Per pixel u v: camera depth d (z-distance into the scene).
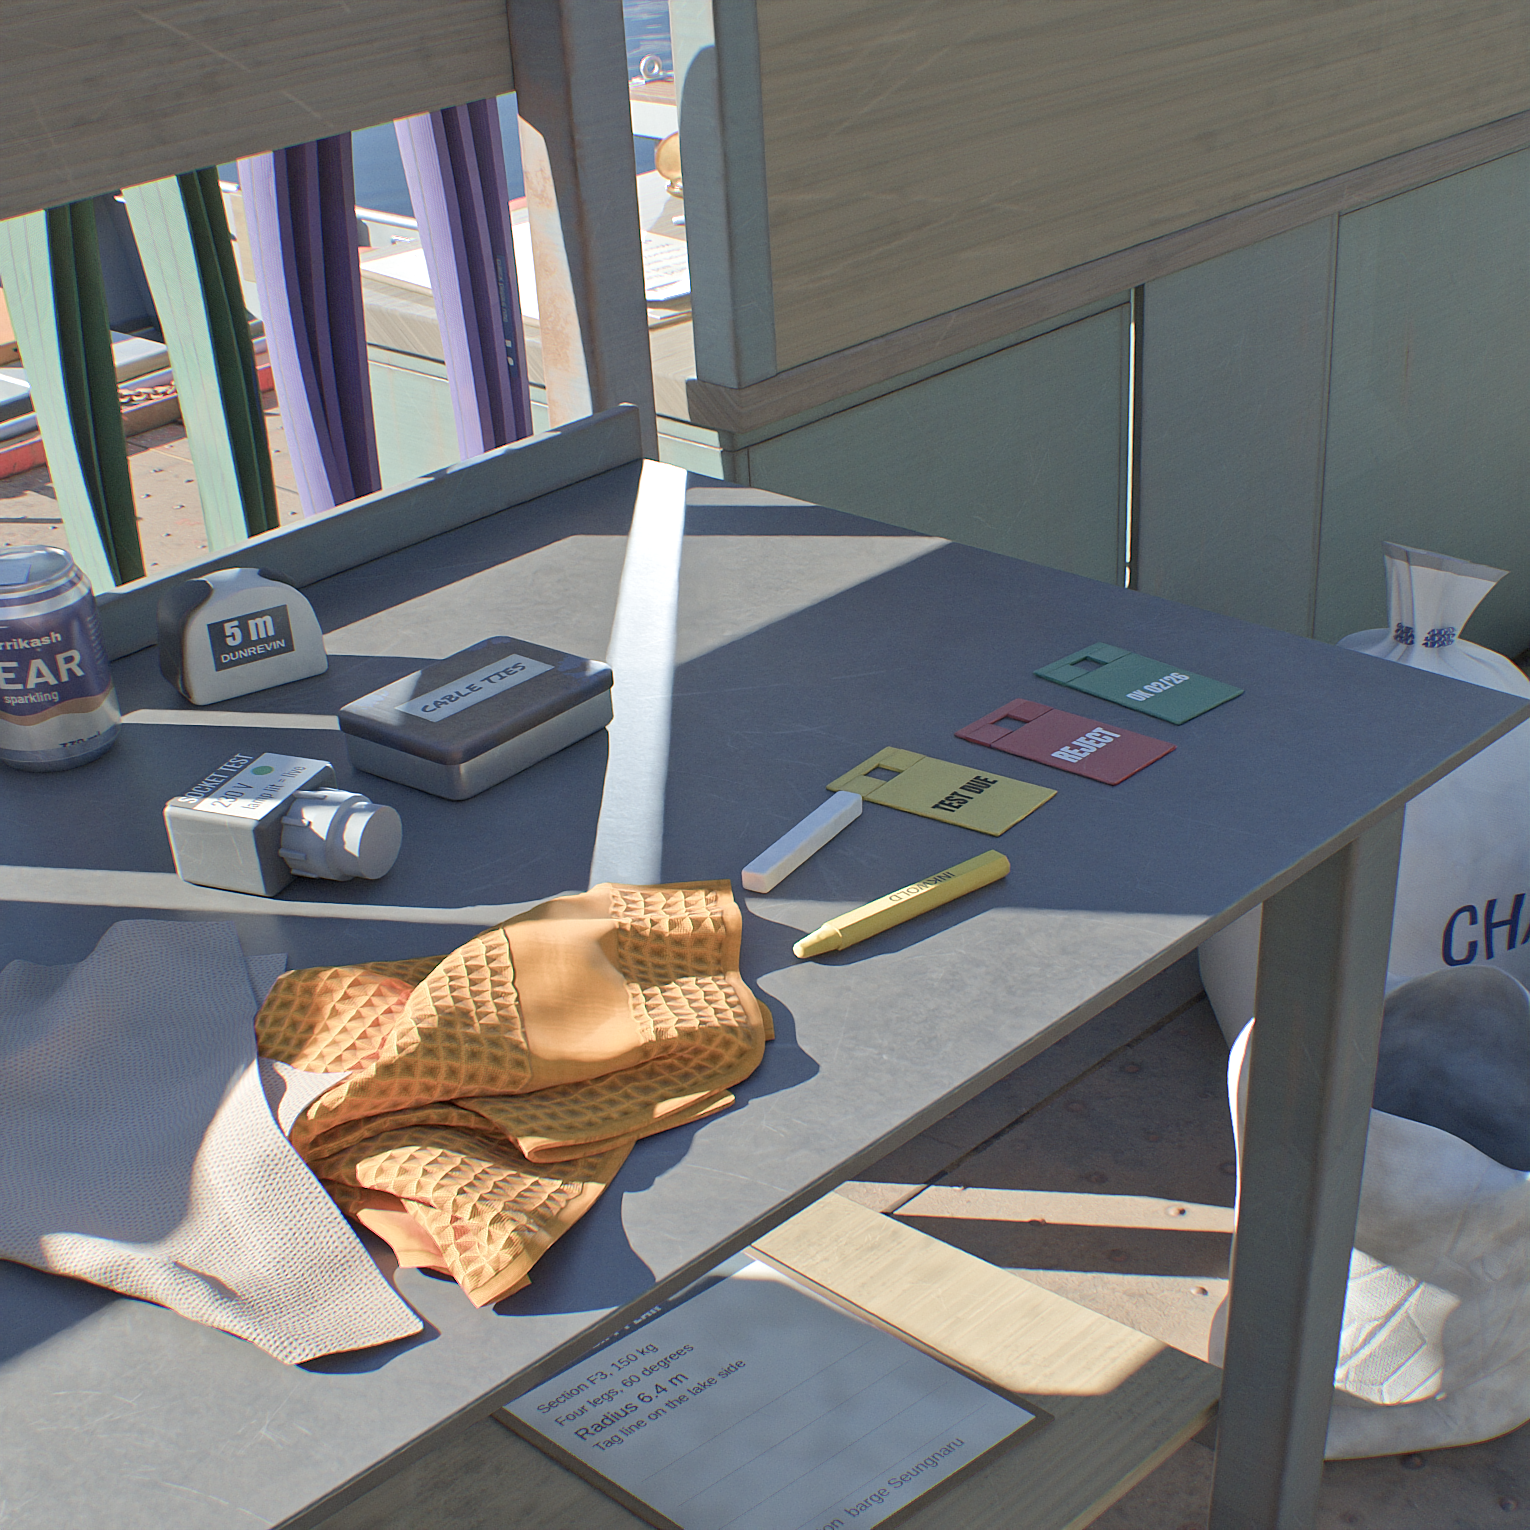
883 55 1.703
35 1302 0.857
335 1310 0.846
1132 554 2.186
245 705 1.280
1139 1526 1.751
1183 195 2.026
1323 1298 1.429
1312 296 2.243
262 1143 0.890
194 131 1.393
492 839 1.145
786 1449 1.500
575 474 1.540
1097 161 1.925
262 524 1.597
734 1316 1.614
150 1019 1.012
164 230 1.494
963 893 1.082
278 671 1.293
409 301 1.939
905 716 1.241
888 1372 1.560
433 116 1.596
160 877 1.124
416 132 1.607
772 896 1.090
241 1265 0.865
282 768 1.123
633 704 1.264
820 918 1.072
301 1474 0.777
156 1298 0.846
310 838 1.089
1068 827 1.134
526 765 1.201
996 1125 2.198
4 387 5.056
